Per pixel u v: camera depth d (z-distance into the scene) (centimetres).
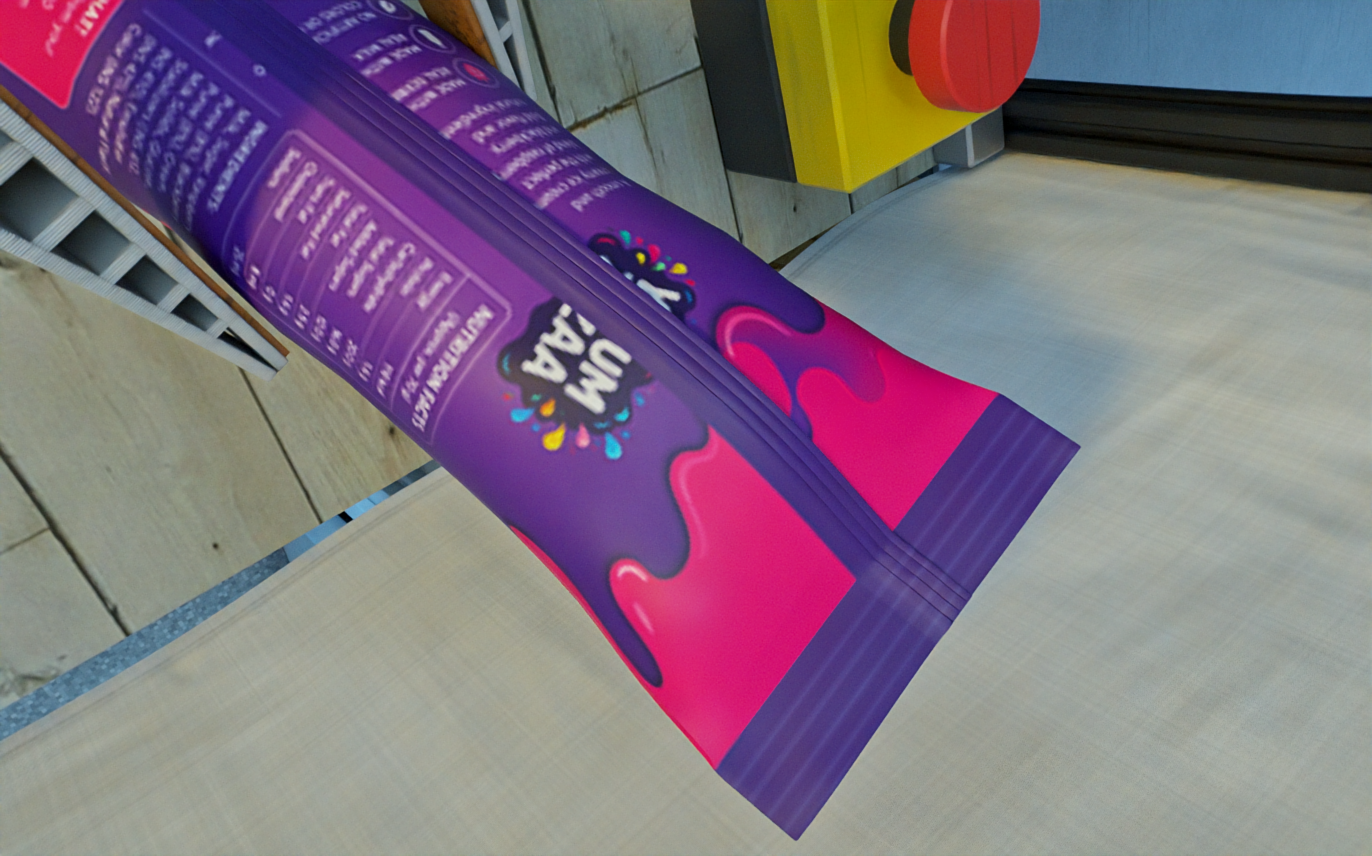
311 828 20.7
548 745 20.7
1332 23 175.0
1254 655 19.0
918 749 18.6
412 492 29.4
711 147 32.8
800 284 35.1
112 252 11.6
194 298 13.0
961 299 31.4
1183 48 150.9
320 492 28.2
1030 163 38.9
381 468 29.1
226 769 22.7
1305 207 31.5
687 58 31.3
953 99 27.4
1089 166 37.6
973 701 19.3
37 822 22.7
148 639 107.6
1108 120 35.3
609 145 30.5
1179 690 18.6
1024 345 28.8
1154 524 22.4
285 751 22.6
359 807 20.8
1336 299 26.5
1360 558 20.4
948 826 17.2
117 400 24.5
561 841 18.8
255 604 27.2
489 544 26.5
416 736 21.9
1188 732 17.9
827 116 28.6
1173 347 26.8
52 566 24.7
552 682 22.0
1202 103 33.9
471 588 25.2
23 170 11.0
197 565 26.7
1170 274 29.3
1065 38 133.8
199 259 24.7
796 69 28.7
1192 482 23.2
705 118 32.4
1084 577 21.4
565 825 19.1
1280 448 23.3
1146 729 18.1
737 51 30.1
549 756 20.4
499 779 20.3
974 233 34.1
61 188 10.8
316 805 21.2
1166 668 19.1
